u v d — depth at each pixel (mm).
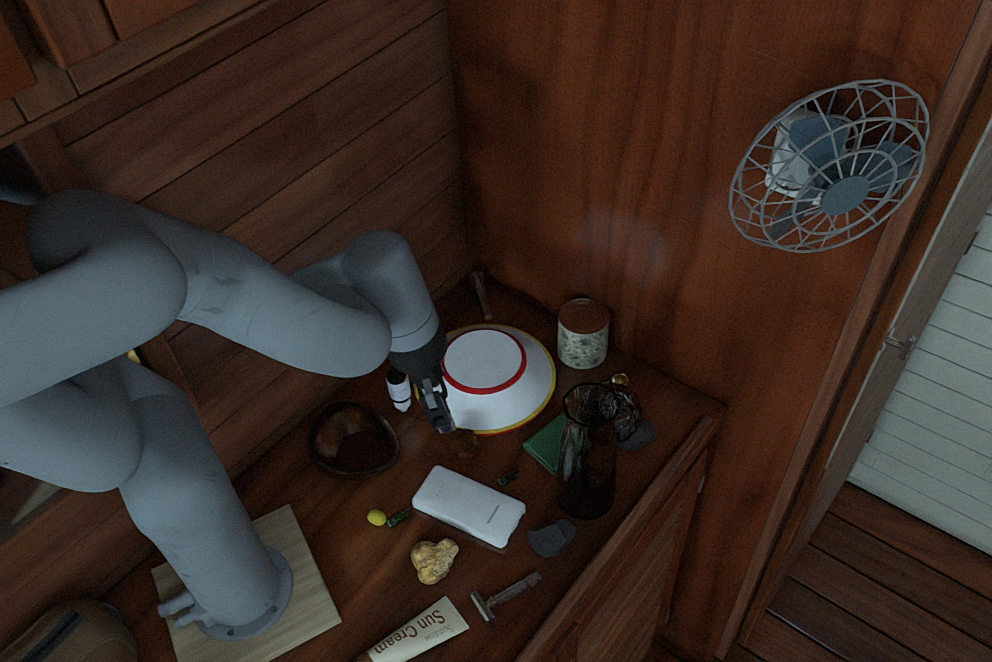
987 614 1889
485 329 1282
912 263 938
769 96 870
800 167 785
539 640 978
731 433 1257
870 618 1894
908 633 1869
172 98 835
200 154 890
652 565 1327
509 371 1224
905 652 1842
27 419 674
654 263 1132
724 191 981
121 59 501
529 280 1343
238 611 995
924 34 742
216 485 832
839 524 2046
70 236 611
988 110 792
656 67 935
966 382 1715
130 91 797
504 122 1149
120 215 635
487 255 1375
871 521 2047
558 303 1332
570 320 1243
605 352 1281
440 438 1211
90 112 776
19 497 898
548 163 1143
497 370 1226
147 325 626
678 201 1036
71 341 590
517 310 1370
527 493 1142
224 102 884
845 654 1845
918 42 749
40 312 569
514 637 1013
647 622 1555
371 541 1109
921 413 1836
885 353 1174
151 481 803
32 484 903
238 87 890
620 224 1127
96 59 490
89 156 795
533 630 1017
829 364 1048
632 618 1404
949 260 1285
